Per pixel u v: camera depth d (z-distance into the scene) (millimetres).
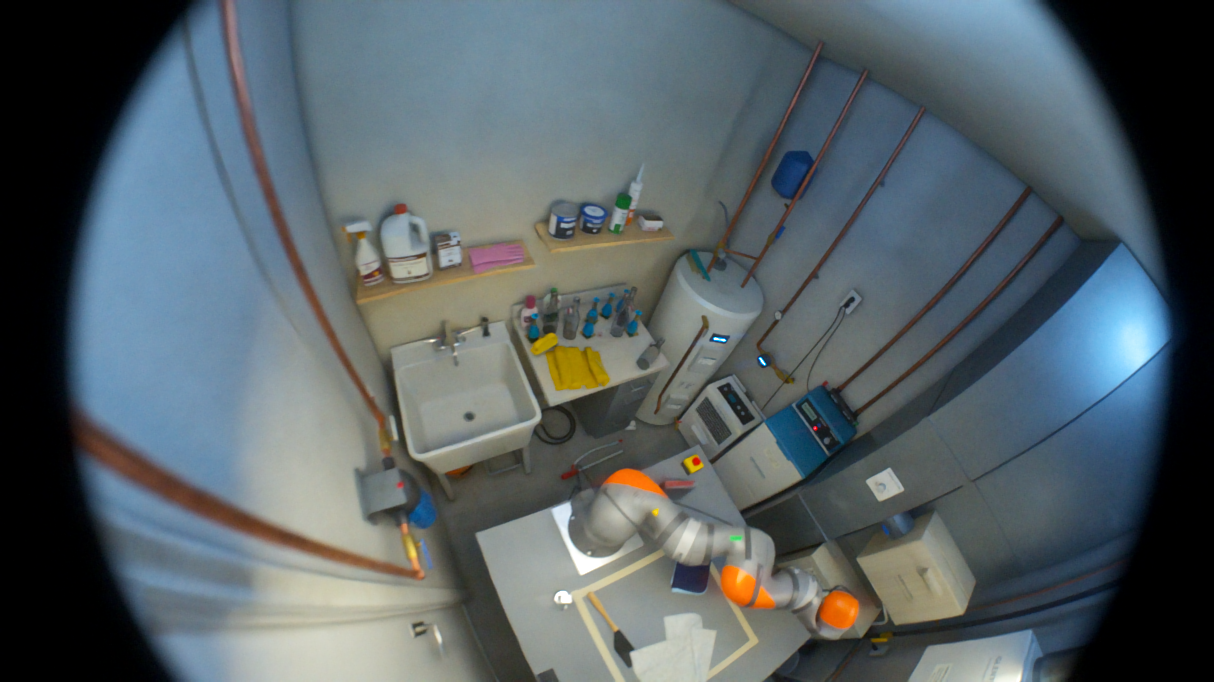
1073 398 433
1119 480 340
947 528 889
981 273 951
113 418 101
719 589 1221
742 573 794
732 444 2263
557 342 1753
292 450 437
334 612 372
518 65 855
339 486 594
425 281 1161
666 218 1752
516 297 1693
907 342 1319
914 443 883
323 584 352
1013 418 591
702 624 1118
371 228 1029
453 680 805
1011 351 588
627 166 1380
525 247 1406
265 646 215
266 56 353
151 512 118
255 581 214
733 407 2129
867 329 1493
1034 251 708
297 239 624
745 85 1249
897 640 1265
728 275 1909
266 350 422
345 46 555
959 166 900
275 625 252
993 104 374
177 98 152
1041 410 516
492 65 819
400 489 755
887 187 1208
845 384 1609
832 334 1590
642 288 2153
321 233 828
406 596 681
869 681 1110
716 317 1720
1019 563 617
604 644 1011
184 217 213
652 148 1356
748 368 2281
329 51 539
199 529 171
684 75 1115
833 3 440
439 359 1579
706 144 1456
